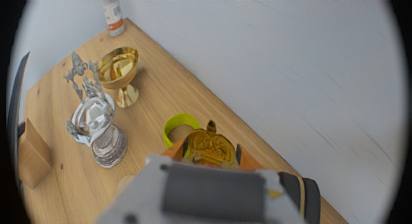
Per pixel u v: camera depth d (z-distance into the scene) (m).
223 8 0.255
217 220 0.067
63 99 0.384
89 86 0.256
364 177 0.167
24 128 0.202
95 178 0.270
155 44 0.499
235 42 0.271
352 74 0.145
